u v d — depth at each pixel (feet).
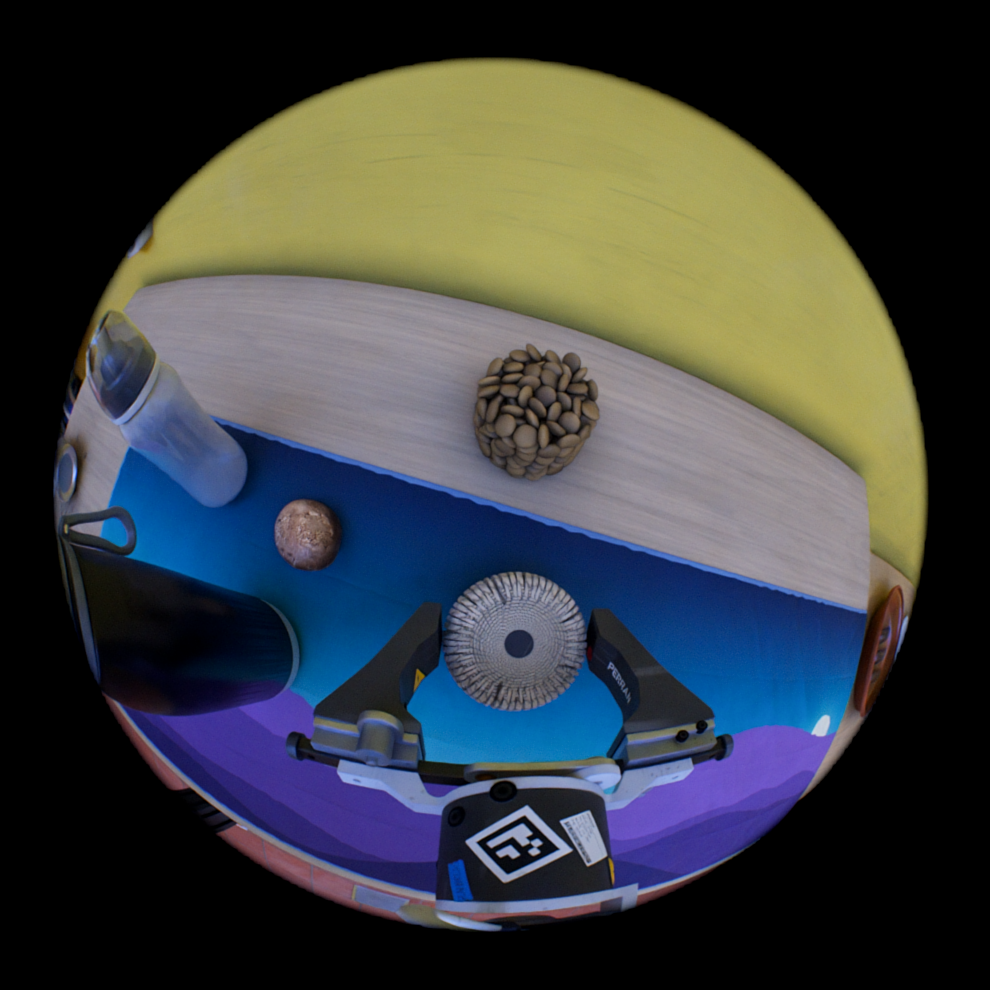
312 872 2.157
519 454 0.824
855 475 1.124
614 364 1.114
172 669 0.309
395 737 0.392
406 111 0.553
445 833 0.284
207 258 1.115
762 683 0.821
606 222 0.805
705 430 1.072
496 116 0.561
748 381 1.118
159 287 1.155
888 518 1.297
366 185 0.822
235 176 0.690
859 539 1.021
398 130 0.624
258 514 0.865
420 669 0.566
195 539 0.821
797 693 0.808
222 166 0.593
